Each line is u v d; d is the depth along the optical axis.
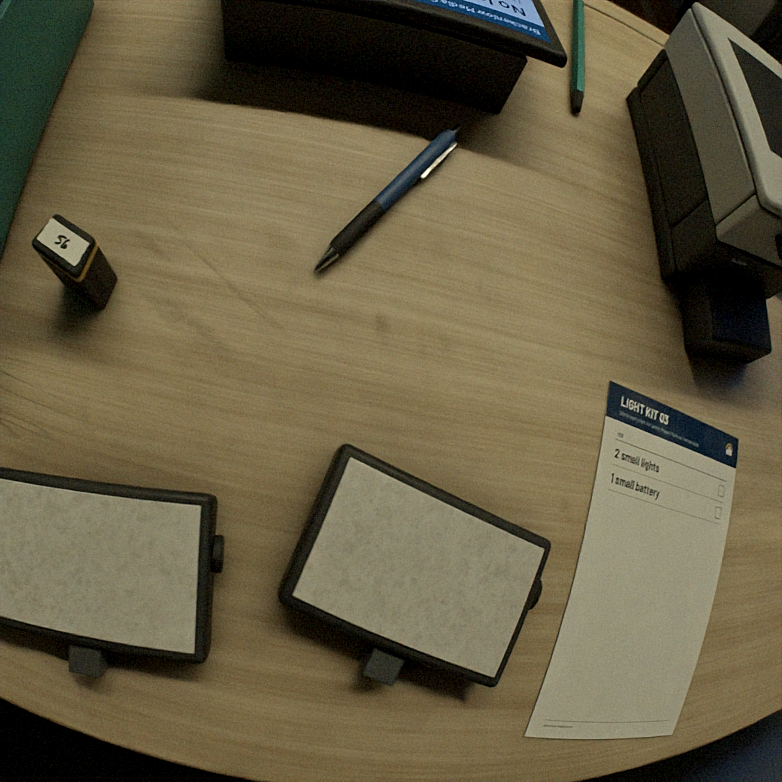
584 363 0.311
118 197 0.329
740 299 0.291
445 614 0.248
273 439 0.296
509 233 0.330
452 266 0.323
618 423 0.300
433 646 0.244
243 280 0.317
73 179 0.331
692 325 0.306
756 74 0.233
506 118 0.353
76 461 0.289
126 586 0.248
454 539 0.258
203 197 0.329
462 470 0.294
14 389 0.297
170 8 0.370
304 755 0.252
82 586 0.247
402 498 0.263
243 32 0.329
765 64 0.239
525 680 0.263
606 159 0.350
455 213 0.332
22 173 0.317
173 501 0.261
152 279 0.316
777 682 0.243
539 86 0.364
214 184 0.332
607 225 0.336
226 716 0.257
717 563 0.276
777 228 0.222
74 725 0.250
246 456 0.293
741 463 0.295
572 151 0.350
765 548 0.277
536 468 0.294
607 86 0.370
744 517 0.284
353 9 0.296
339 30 0.315
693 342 0.303
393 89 0.355
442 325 0.314
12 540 0.251
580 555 0.280
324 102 0.350
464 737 0.254
